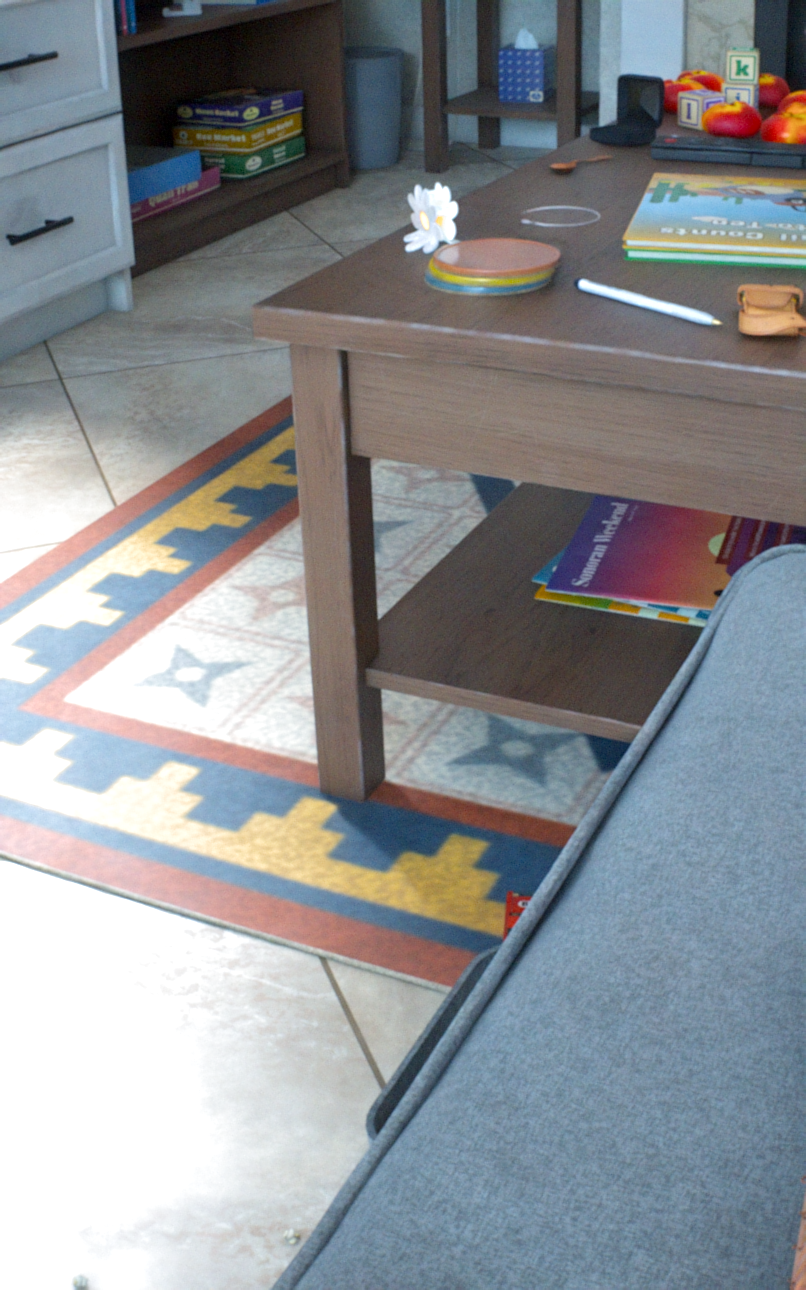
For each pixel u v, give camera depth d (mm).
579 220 1412
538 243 1263
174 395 2337
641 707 1264
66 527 1913
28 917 1232
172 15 3036
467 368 1166
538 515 1604
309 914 1231
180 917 1235
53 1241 935
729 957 536
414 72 4064
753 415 1090
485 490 1988
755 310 1099
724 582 1429
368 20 4055
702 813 616
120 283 2715
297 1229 949
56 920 1229
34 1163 995
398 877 1274
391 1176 456
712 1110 468
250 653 1614
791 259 1265
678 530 1527
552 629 1384
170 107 3394
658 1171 445
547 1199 438
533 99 3687
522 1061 495
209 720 1496
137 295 2825
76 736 1470
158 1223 951
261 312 1183
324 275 1255
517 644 1360
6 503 1982
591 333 1110
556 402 1148
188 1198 971
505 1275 416
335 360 1198
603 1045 498
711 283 1224
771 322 1090
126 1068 1079
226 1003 1143
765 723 670
